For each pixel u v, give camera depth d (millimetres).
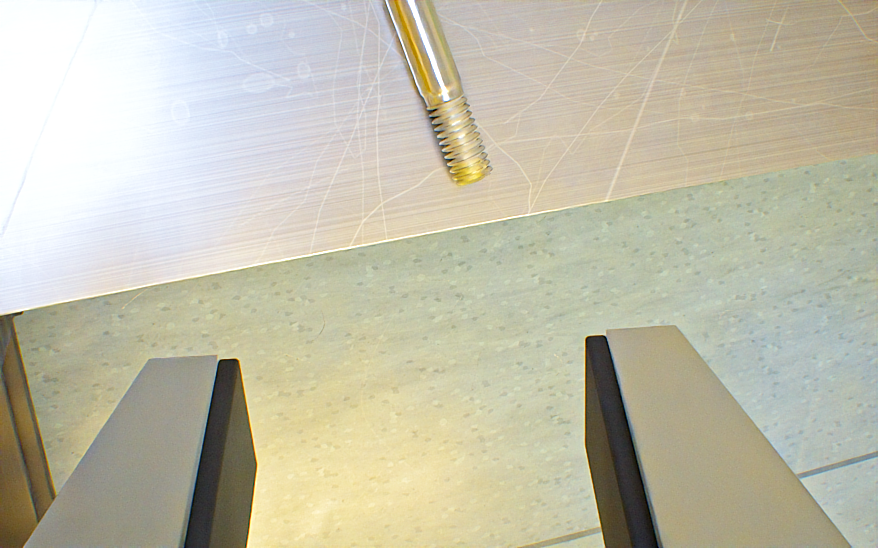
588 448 125
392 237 248
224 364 122
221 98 236
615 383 115
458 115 241
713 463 103
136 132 233
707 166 264
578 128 255
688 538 96
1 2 223
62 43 227
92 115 230
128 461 108
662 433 107
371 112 244
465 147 242
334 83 241
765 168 267
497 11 248
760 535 95
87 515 102
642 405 111
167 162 235
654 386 113
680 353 118
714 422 108
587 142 256
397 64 244
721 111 263
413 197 248
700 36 259
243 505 119
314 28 239
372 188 246
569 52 253
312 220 244
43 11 225
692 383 113
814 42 266
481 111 250
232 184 239
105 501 104
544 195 255
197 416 114
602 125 256
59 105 229
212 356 122
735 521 97
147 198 235
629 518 100
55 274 233
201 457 110
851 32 269
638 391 113
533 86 252
